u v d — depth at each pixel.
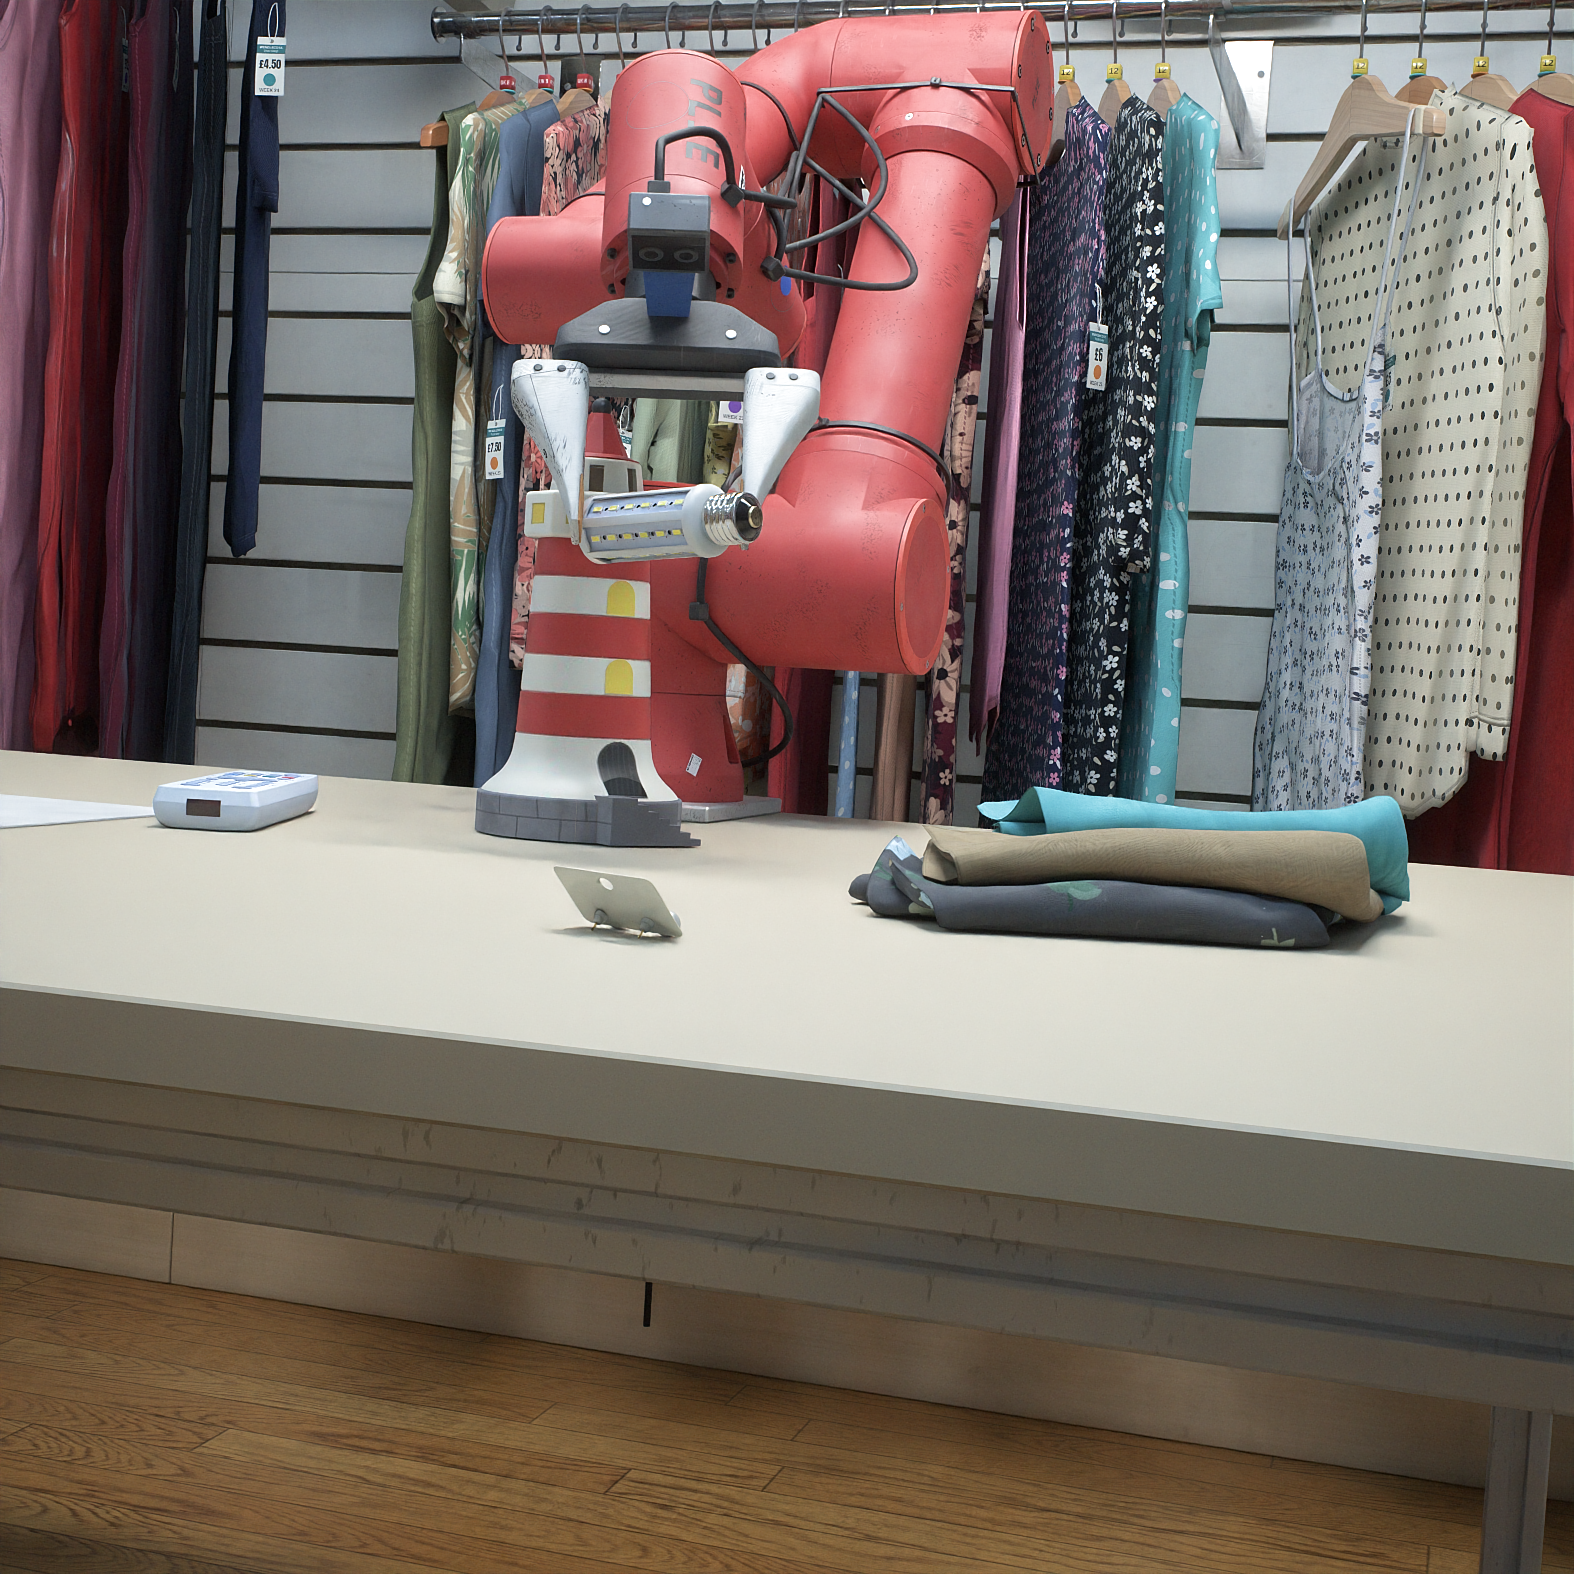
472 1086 0.597
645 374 1.195
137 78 2.199
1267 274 2.372
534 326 1.394
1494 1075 0.635
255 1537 2.020
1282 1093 0.585
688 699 1.507
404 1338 2.629
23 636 2.394
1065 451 1.977
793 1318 2.553
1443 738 1.911
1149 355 1.884
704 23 2.221
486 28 2.289
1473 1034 0.713
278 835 1.175
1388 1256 0.539
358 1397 2.413
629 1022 0.635
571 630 1.254
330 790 1.561
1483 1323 0.541
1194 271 1.881
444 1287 2.679
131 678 2.311
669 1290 2.596
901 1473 2.283
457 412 2.117
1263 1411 2.402
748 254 1.317
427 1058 0.600
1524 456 1.797
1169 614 1.932
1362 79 2.023
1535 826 1.952
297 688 2.720
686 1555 2.039
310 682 2.714
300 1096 0.612
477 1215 0.608
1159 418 1.965
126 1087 0.639
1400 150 2.054
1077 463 1.964
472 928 0.829
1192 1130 0.541
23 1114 0.659
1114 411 1.968
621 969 0.743
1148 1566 2.079
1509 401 1.819
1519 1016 0.763
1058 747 1.968
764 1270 0.585
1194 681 2.407
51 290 2.232
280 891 0.913
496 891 0.964
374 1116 0.607
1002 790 2.231
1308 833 0.938
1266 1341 0.548
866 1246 0.585
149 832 1.146
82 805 1.276
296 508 2.713
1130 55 2.407
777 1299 0.585
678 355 1.189
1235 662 2.394
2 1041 0.639
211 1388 2.413
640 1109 0.583
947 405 1.549
